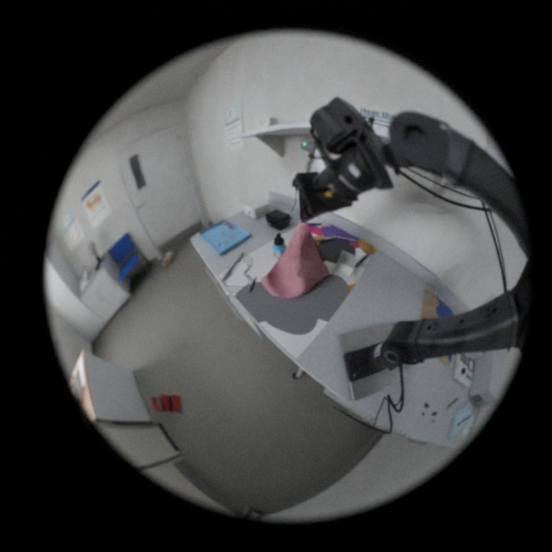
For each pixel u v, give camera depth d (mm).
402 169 301
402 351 169
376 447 380
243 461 404
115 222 857
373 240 562
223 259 517
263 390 884
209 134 813
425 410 146
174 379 810
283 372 989
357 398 224
